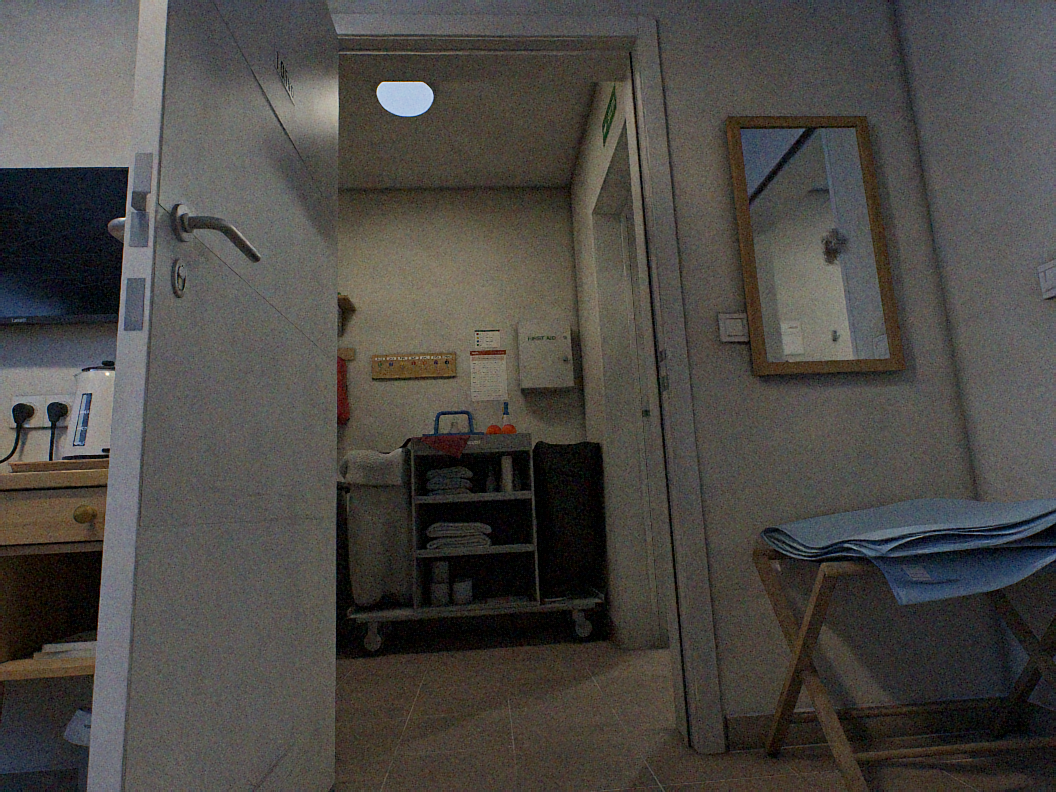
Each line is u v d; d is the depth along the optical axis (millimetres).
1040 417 1622
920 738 1684
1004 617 1583
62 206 1700
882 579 1774
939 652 1749
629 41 2034
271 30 1320
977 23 1777
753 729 1670
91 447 1298
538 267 3932
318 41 1705
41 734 1563
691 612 1710
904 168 2013
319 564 1516
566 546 3164
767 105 2021
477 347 3812
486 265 3911
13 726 1562
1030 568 1234
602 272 3178
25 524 1193
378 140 3437
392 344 3782
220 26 1064
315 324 1563
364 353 3760
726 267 1911
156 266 827
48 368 1722
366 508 3110
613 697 2173
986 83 1754
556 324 3737
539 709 2085
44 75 1872
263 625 1147
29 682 1582
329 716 1555
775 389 1852
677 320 1856
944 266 1937
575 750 1721
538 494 3499
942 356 1907
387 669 2725
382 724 2015
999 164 1720
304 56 1559
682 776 1526
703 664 1688
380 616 2986
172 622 832
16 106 1849
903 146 2028
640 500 2986
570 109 3252
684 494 1766
